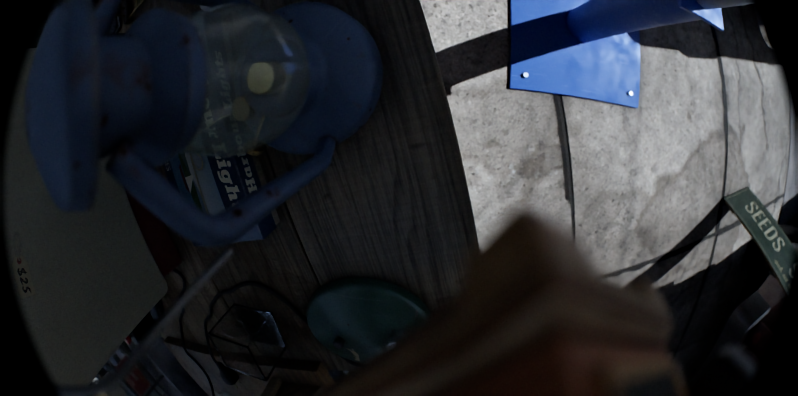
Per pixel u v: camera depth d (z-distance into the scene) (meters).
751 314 0.496
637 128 0.875
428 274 0.318
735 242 0.893
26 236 0.091
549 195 1.025
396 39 0.243
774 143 0.634
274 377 0.415
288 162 0.299
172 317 0.073
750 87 0.619
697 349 1.178
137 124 0.076
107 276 0.193
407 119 0.266
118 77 0.059
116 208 0.230
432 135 0.268
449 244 0.302
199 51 0.087
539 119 0.942
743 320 0.524
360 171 0.290
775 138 0.622
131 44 0.064
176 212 0.088
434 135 0.267
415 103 0.260
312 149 0.244
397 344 0.050
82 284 0.154
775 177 0.685
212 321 0.431
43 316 0.088
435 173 0.279
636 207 0.974
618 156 0.926
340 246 0.323
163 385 2.814
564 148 0.958
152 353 2.331
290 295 0.364
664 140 0.861
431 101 0.257
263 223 0.291
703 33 0.641
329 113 0.222
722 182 0.831
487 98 0.949
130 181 0.074
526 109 0.938
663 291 1.074
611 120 0.889
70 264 0.144
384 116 0.268
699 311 1.075
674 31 0.693
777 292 0.435
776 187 0.697
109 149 0.068
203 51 0.090
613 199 0.983
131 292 0.222
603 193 0.984
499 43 0.878
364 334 0.318
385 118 0.269
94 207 0.195
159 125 0.085
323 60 0.202
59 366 0.083
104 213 0.209
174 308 0.075
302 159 0.295
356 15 0.239
